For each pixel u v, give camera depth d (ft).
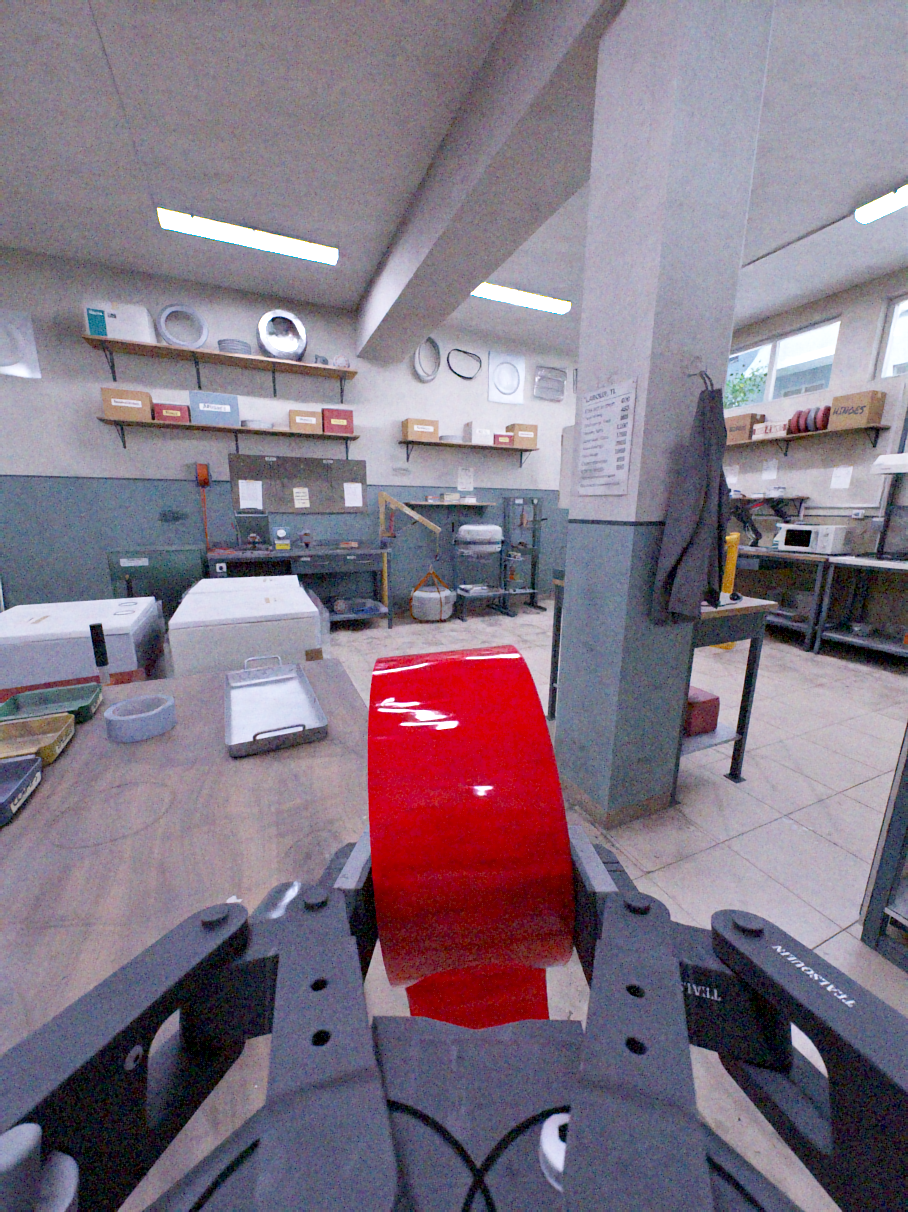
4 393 12.220
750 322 16.026
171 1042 0.271
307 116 7.706
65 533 13.356
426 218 9.095
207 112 7.641
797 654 13.238
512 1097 0.177
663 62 4.271
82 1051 0.196
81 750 2.539
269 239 10.897
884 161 8.611
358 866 0.358
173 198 9.780
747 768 7.372
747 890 5.005
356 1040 0.182
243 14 6.117
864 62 6.714
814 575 14.942
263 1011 0.274
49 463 12.888
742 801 6.536
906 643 11.930
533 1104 0.174
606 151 4.990
